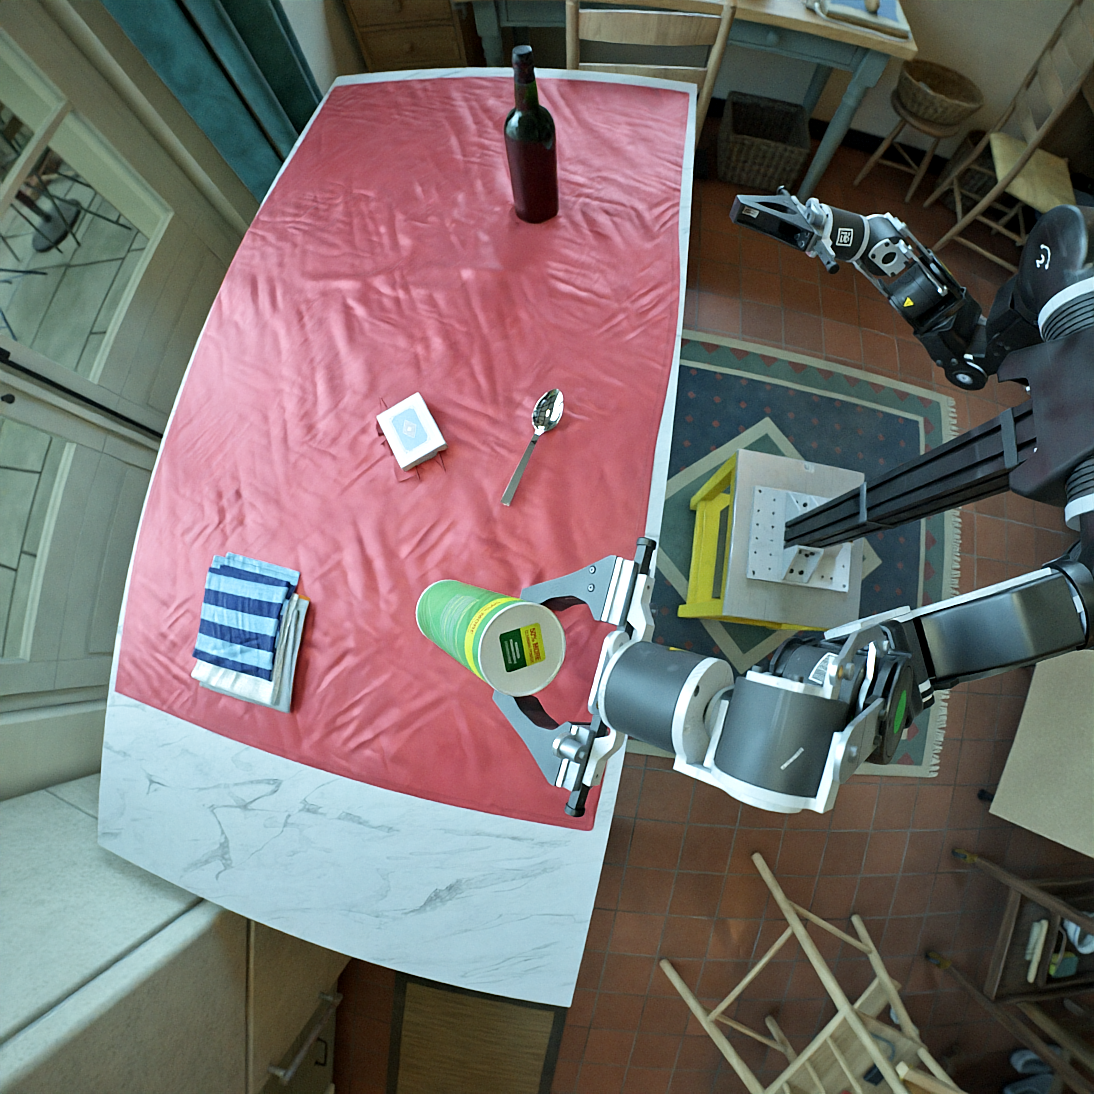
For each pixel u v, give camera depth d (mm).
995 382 1492
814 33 921
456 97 801
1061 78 1067
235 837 594
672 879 1286
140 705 631
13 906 436
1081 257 261
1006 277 1569
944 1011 1133
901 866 1245
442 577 643
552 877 575
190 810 602
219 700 627
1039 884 949
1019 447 362
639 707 238
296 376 703
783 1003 1188
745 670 1374
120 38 592
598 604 295
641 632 277
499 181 751
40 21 482
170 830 597
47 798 706
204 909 600
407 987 1245
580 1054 1189
